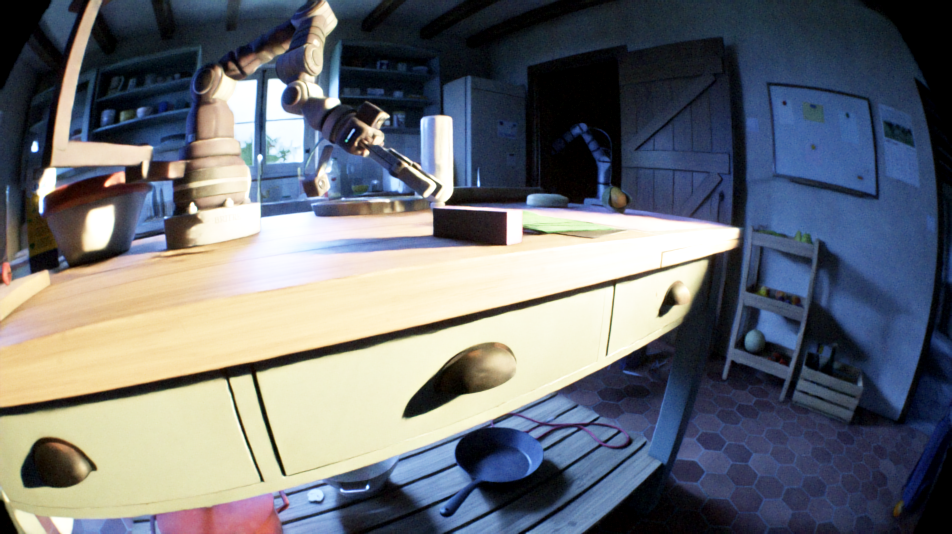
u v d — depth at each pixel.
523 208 0.882
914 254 0.762
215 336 0.196
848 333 1.250
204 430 0.240
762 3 1.162
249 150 16.490
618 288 0.511
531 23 2.565
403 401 0.347
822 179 1.273
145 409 0.205
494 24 2.825
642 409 1.585
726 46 1.531
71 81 0.128
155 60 1.563
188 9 1.510
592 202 3.410
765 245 1.460
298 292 0.224
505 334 0.401
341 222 0.610
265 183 2.568
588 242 0.380
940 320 1.516
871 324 1.099
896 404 0.874
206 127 0.420
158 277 0.256
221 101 0.439
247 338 0.209
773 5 1.102
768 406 1.423
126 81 1.574
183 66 1.857
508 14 2.586
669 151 2.014
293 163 2.745
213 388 0.241
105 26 1.021
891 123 0.701
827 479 0.816
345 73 2.552
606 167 3.375
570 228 0.449
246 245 0.405
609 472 0.922
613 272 0.411
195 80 0.395
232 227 0.459
